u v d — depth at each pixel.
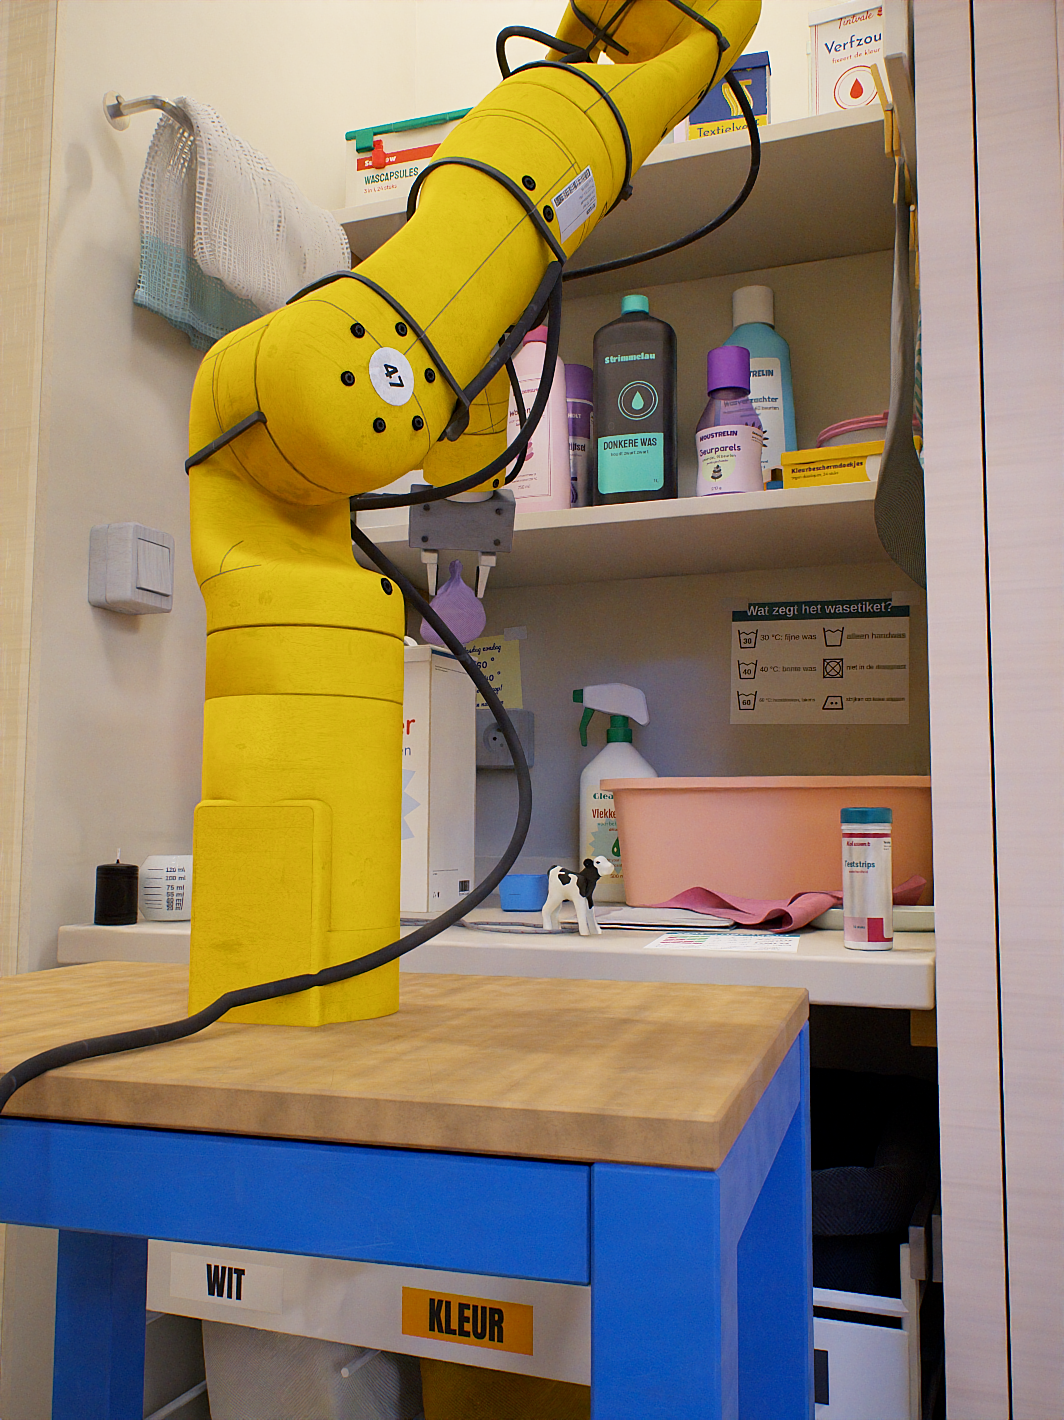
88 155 1.196
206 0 1.376
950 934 0.816
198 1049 0.488
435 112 1.823
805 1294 0.646
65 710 1.146
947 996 0.813
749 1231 0.656
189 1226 0.424
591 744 1.654
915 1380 0.878
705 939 0.982
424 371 0.599
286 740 0.564
